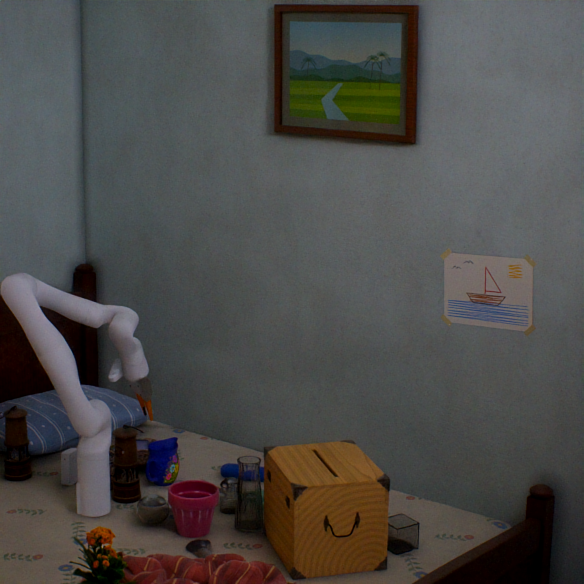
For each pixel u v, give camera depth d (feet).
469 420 11.537
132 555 10.277
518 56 10.603
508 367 11.172
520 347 11.059
